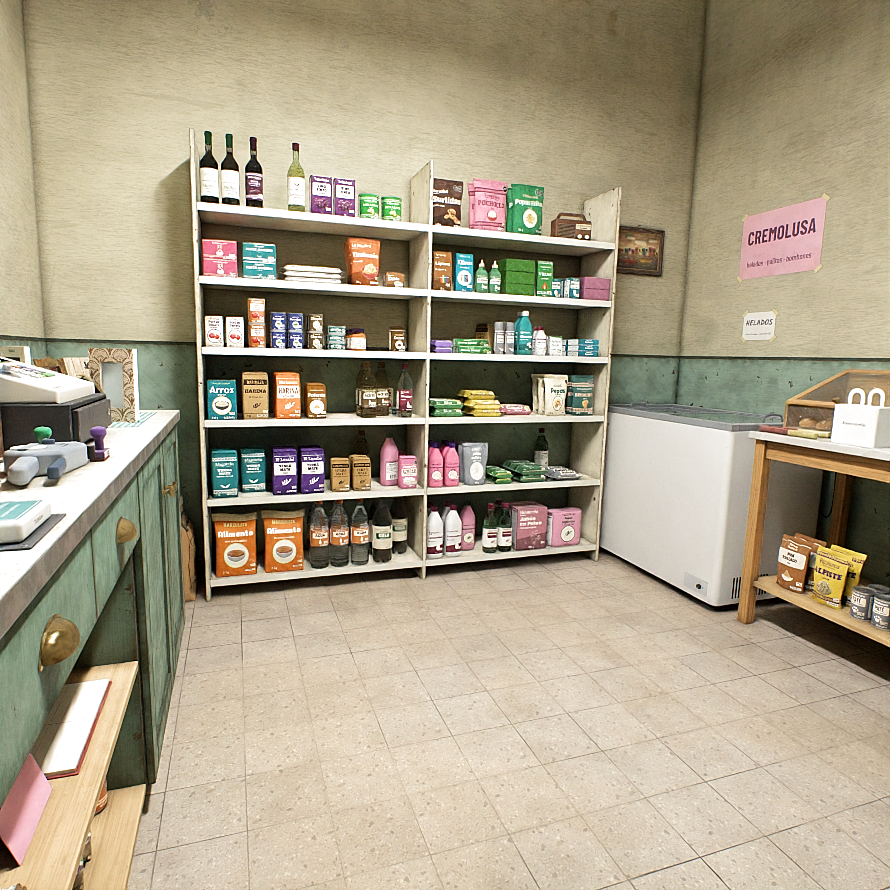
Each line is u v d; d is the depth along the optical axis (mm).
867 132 2644
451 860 1362
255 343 2662
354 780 1613
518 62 3188
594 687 2102
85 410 1327
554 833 1447
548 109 3282
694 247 3666
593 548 3408
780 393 3113
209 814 1479
